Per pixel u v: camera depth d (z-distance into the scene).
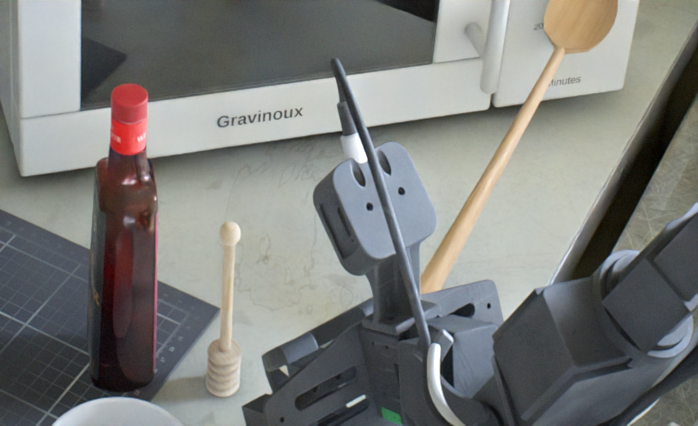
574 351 0.724
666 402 1.088
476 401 0.803
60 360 1.066
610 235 1.554
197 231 1.174
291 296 1.132
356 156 0.866
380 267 0.862
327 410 0.880
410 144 1.267
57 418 1.029
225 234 1.005
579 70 1.292
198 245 1.163
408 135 1.276
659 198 1.243
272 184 1.219
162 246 1.159
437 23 1.230
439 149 1.266
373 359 0.886
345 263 0.865
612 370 0.734
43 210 1.177
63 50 1.139
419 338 0.853
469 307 0.939
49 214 1.174
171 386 1.061
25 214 1.172
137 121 0.974
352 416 0.890
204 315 1.107
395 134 1.275
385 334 0.872
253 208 1.197
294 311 1.121
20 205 1.179
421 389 0.838
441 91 1.259
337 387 0.916
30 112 1.155
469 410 0.808
